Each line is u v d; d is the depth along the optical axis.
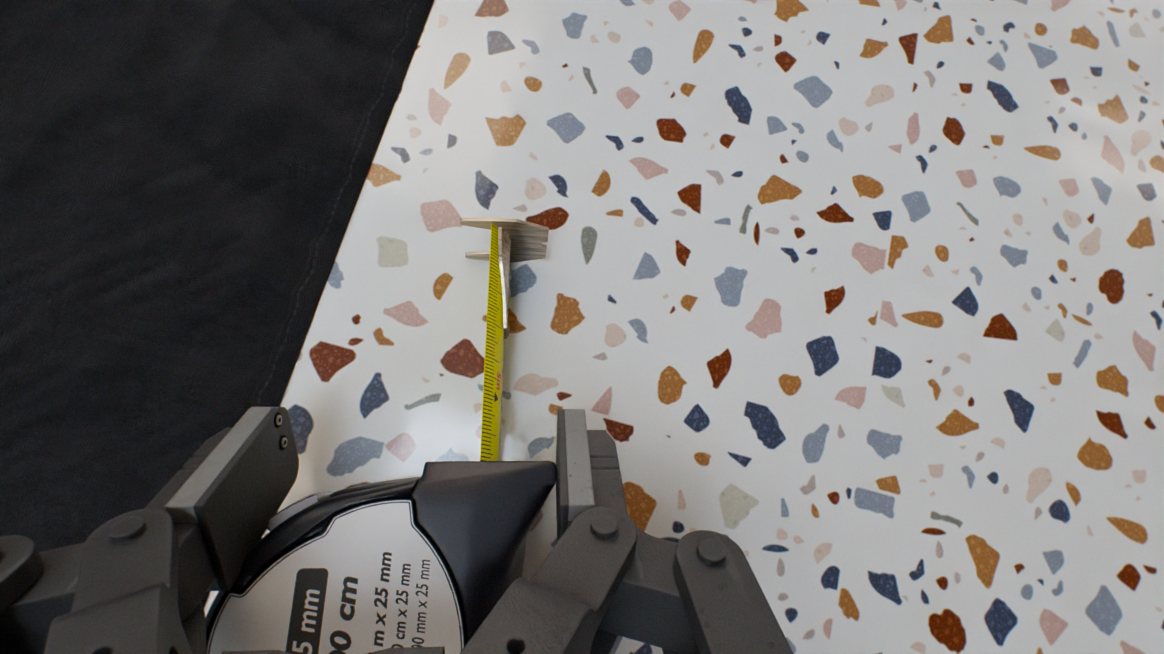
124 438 0.161
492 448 0.146
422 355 0.177
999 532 0.189
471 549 0.126
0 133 0.173
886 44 0.222
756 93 0.210
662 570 0.102
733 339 0.190
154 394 0.164
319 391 0.171
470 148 0.192
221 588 0.114
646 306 0.189
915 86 0.220
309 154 0.184
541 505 0.133
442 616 0.121
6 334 0.162
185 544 0.103
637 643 0.168
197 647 0.100
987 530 0.189
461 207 0.188
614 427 0.180
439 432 0.173
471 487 0.130
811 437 0.187
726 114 0.207
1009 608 0.184
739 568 0.096
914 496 0.188
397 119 0.191
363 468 0.168
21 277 0.166
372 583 0.121
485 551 0.126
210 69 0.185
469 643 0.076
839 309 0.198
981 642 0.181
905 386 0.195
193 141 0.180
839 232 0.203
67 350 0.163
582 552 0.098
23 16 0.181
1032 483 0.194
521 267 0.186
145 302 0.169
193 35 0.187
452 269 0.183
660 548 0.106
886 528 0.184
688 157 0.202
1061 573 0.189
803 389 0.190
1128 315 0.212
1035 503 0.193
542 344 0.182
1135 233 0.220
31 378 0.161
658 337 0.187
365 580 0.121
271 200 0.179
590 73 0.203
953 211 0.211
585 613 0.082
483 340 0.180
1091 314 0.210
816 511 0.183
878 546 0.183
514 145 0.194
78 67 0.180
